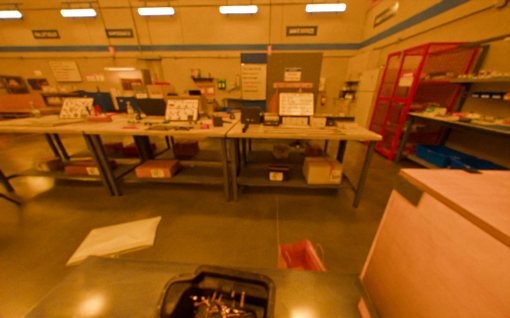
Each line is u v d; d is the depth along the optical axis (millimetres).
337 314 550
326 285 630
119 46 6650
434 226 317
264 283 570
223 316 534
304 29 6055
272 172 2150
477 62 2505
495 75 2124
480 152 2488
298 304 574
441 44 2528
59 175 2284
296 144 4026
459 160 2365
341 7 5607
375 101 3973
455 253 281
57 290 610
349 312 555
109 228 1679
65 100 2431
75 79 7248
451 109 2872
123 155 2959
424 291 334
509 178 361
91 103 2401
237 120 2386
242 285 581
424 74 2816
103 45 6672
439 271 306
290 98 2210
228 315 537
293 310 559
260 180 2189
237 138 2445
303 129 1877
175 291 536
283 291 611
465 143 2685
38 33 6648
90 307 564
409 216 373
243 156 2546
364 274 539
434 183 340
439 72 2906
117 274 663
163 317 473
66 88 6929
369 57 4997
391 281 422
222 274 587
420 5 3604
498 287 229
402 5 4118
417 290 350
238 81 6841
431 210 324
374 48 5151
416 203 352
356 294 603
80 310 556
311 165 2038
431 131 3150
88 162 2407
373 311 482
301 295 599
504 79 2014
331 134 1698
